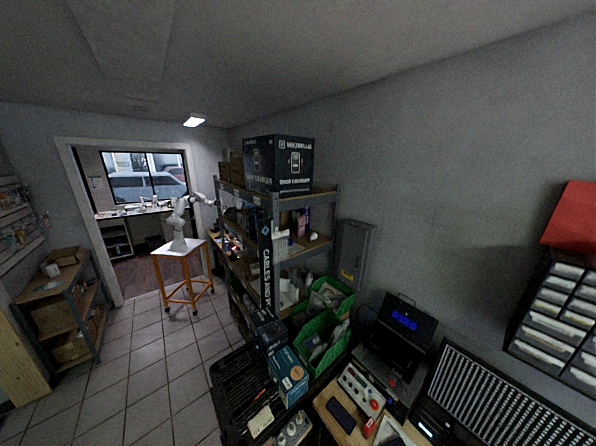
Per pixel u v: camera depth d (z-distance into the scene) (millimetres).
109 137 2144
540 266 660
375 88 1068
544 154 656
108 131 2127
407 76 935
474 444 838
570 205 615
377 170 1146
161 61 749
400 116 993
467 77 770
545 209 675
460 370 855
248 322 1900
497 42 693
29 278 1693
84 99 1568
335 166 1398
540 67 630
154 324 2343
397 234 1120
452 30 644
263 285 1170
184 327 2312
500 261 791
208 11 587
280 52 803
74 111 1940
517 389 713
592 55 557
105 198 4729
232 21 628
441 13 572
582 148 597
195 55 844
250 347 1192
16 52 856
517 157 705
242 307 2037
